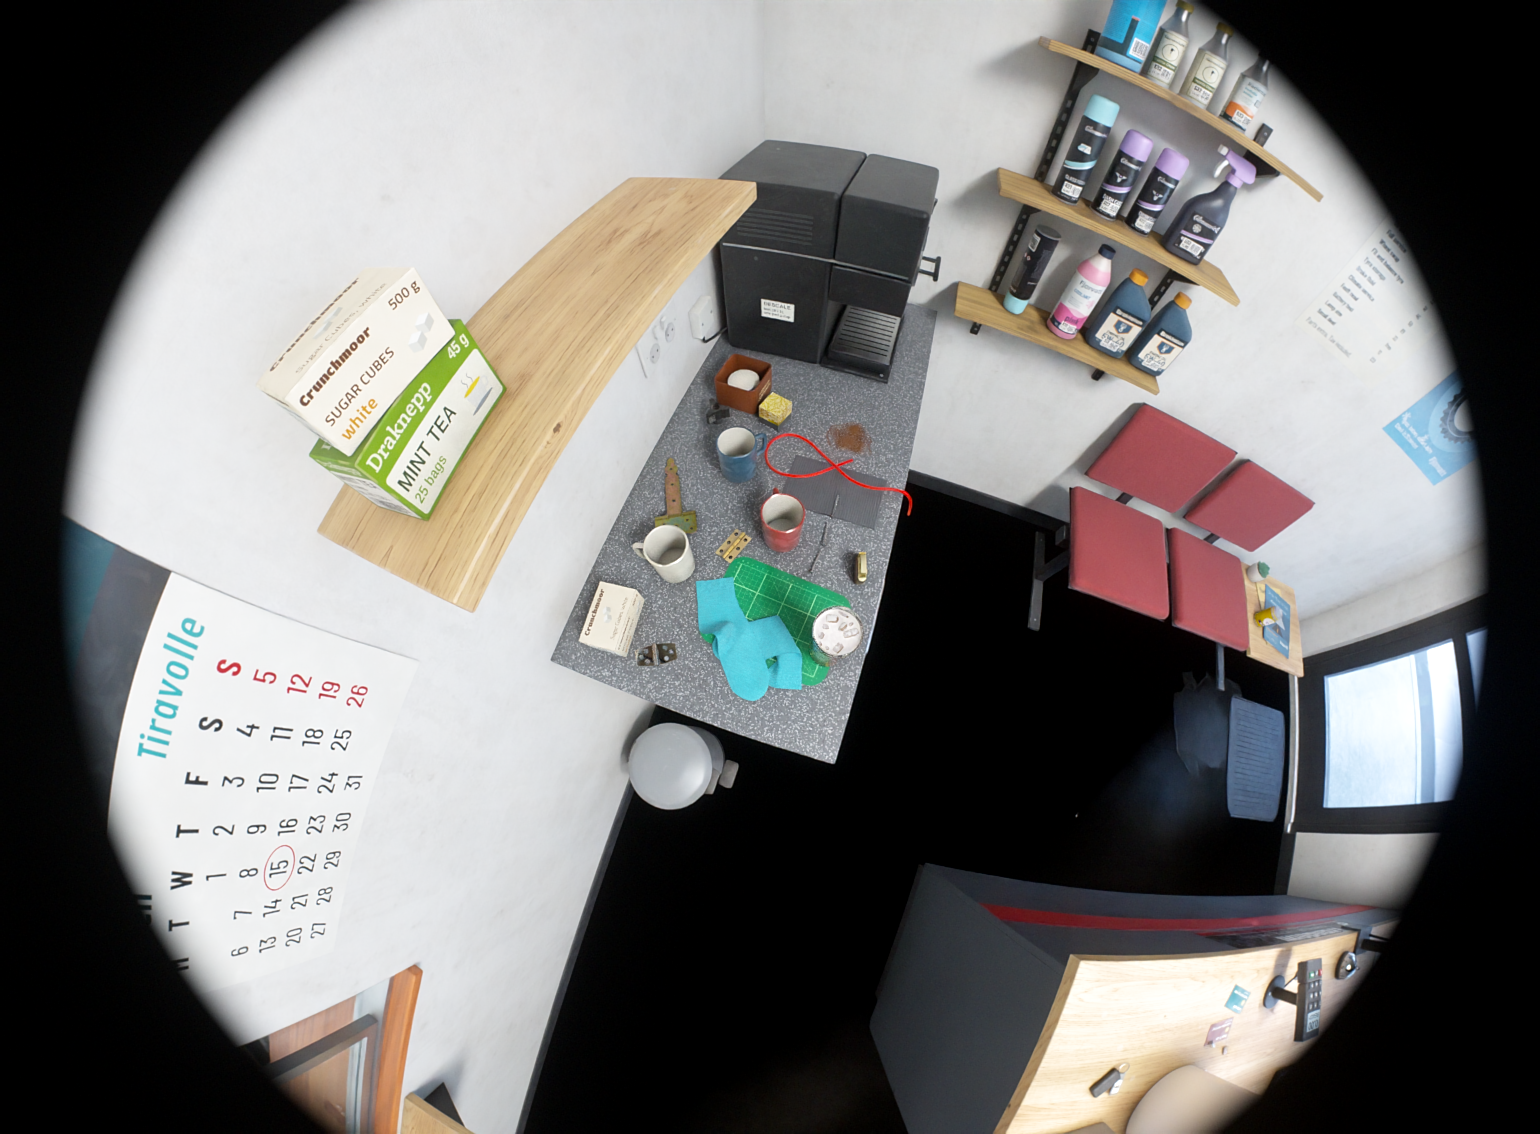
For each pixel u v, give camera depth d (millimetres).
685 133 536
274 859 231
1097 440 1301
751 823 1412
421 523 269
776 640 730
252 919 190
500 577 546
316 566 276
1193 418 1030
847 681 721
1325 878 884
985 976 702
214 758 183
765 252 739
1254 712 1480
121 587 108
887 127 701
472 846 582
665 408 887
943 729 1530
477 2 154
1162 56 292
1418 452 541
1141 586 1262
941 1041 694
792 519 814
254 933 187
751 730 691
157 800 125
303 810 273
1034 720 1533
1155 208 553
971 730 1526
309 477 251
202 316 123
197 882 143
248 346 165
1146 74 340
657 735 1172
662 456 886
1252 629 1231
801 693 713
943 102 609
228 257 122
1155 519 1364
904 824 1406
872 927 1269
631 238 400
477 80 214
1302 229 421
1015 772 1462
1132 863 1292
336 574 299
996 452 1563
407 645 405
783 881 1336
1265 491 1025
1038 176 672
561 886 993
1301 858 1067
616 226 414
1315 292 507
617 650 686
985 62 499
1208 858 1255
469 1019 576
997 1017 591
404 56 144
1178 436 1058
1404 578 889
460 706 516
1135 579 1271
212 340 137
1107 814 1378
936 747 1506
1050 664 1613
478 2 154
